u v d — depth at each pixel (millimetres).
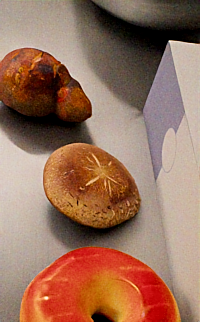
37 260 519
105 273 477
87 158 553
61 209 531
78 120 609
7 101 596
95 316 498
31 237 532
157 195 588
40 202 556
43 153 591
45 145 598
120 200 546
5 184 560
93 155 559
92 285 471
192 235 500
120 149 614
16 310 488
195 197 501
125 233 554
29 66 589
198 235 489
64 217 551
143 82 682
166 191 566
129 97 663
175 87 568
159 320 461
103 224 537
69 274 469
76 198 530
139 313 464
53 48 686
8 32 688
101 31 721
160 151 591
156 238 557
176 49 591
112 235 550
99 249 490
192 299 489
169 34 743
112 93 661
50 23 712
